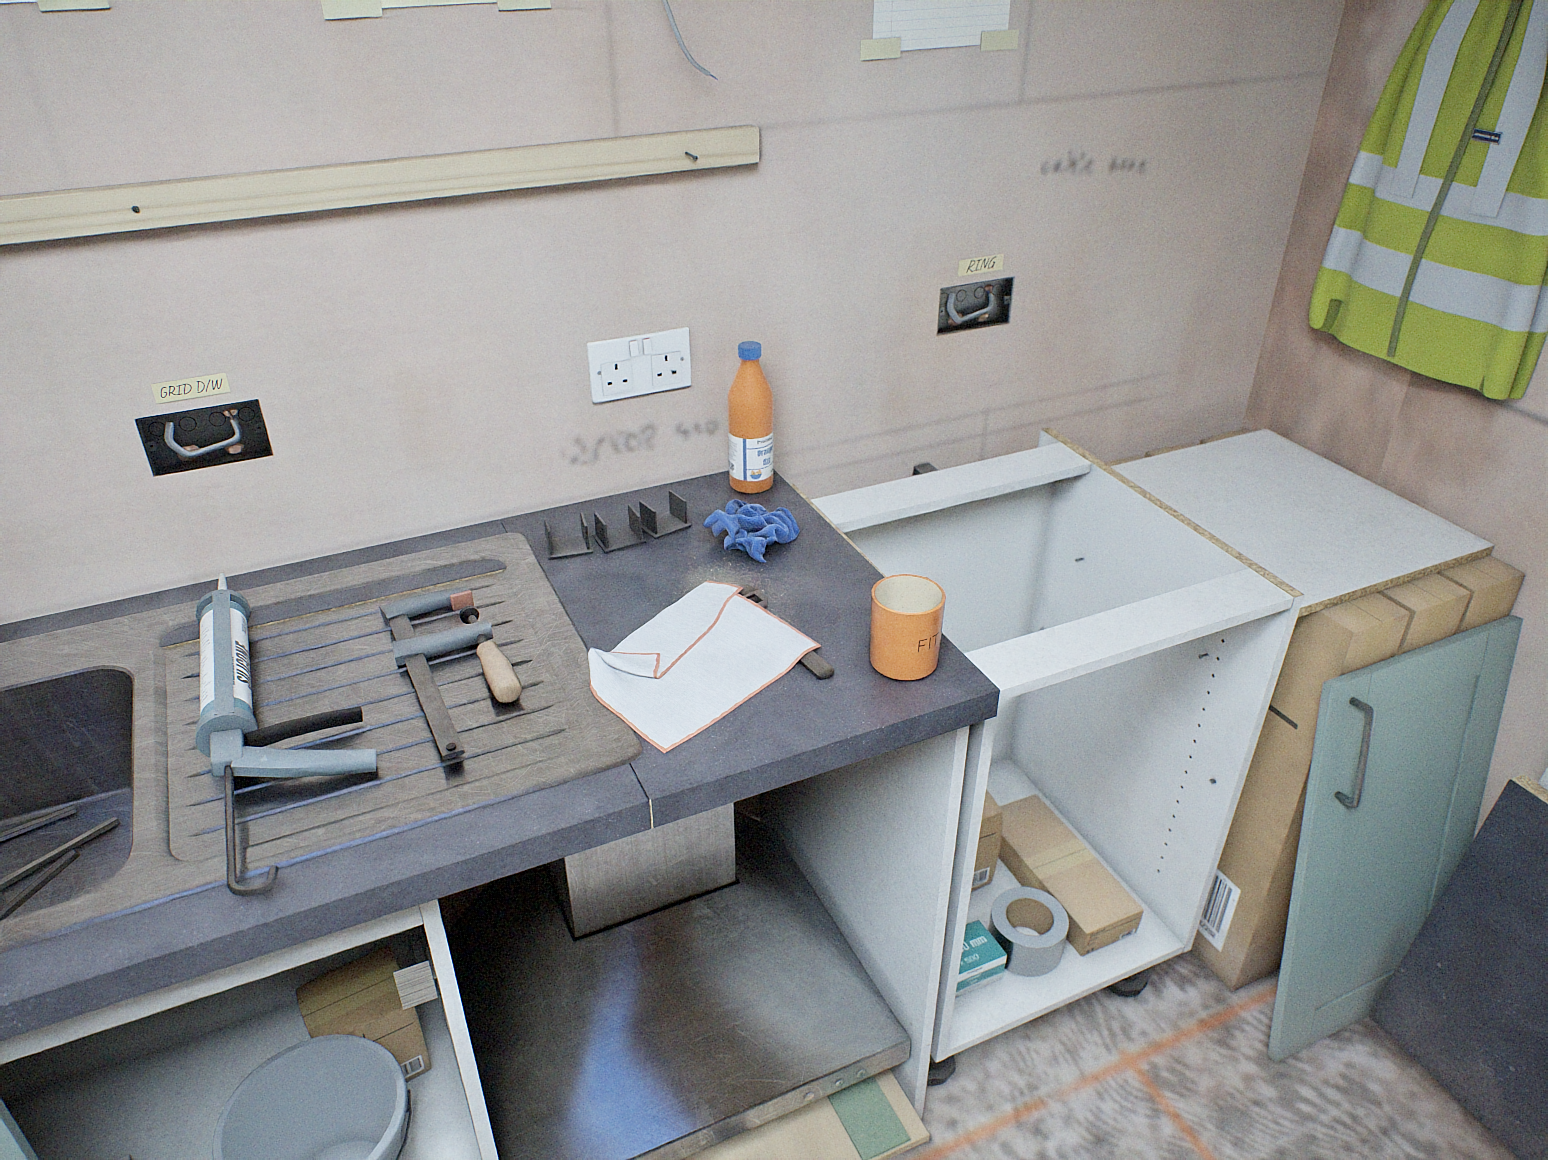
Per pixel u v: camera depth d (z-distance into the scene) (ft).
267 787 3.694
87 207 3.836
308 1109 5.029
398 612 4.444
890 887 5.294
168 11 3.738
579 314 4.858
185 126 3.916
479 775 3.740
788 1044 5.317
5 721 4.164
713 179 4.816
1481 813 6.141
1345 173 5.999
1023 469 5.853
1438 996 5.971
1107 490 5.855
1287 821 5.785
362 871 3.369
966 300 5.760
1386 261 5.682
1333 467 6.377
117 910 3.231
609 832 3.613
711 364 5.251
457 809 3.571
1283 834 5.833
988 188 5.419
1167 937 6.195
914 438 5.985
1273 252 6.432
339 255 4.333
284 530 4.774
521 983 5.387
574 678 4.146
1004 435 6.247
